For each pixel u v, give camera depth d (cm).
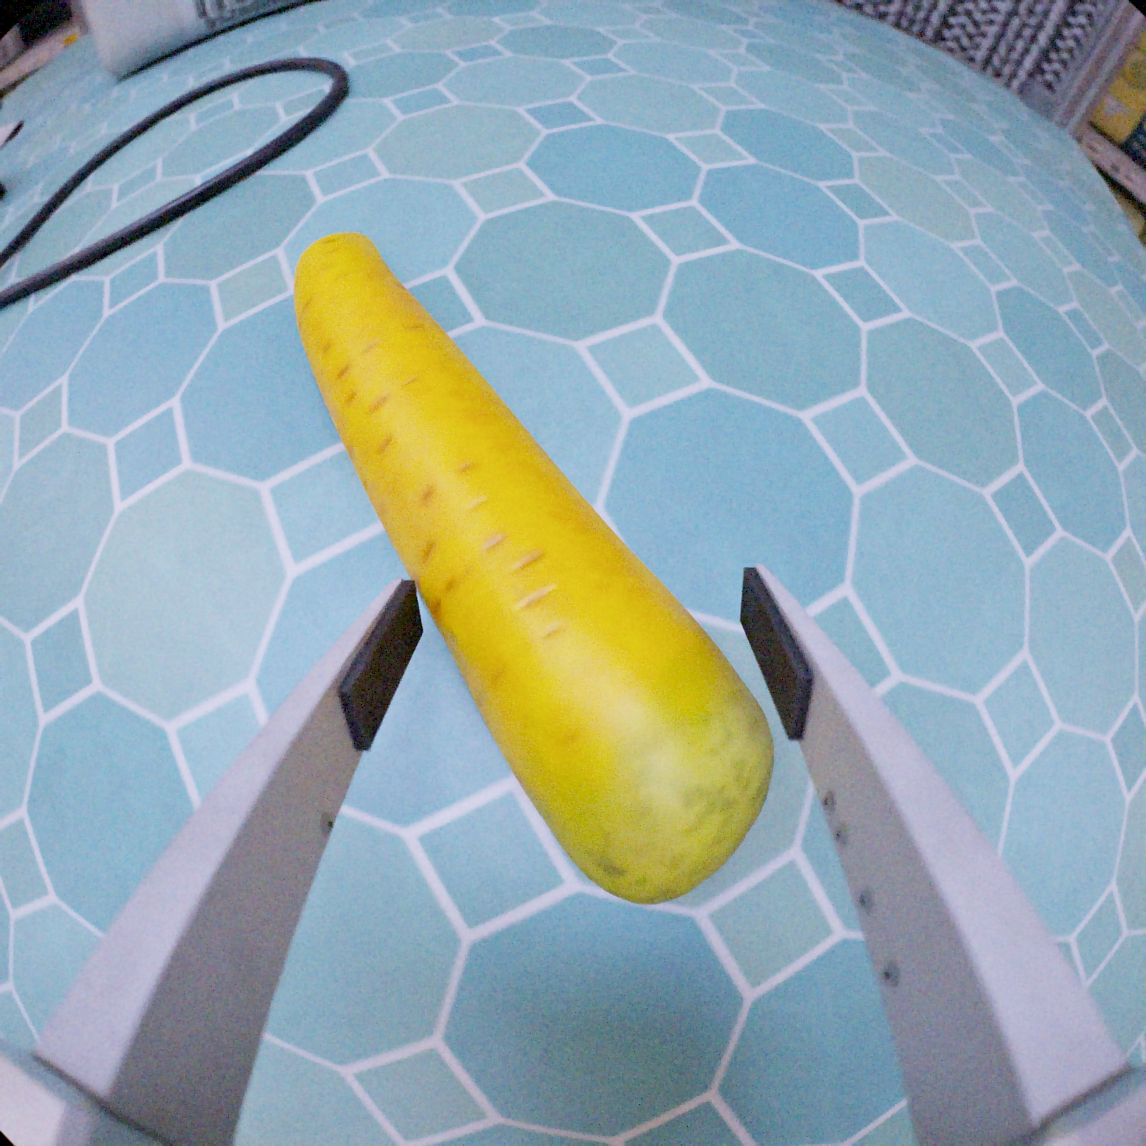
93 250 14.3
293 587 12.0
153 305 14.2
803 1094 9.3
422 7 22.5
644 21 22.6
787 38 24.0
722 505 13.3
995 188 20.6
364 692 7.5
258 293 14.4
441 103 18.1
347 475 12.9
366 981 9.7
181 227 15.4
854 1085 9.4
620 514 13.0
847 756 5.8
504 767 11.3
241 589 11.9
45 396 13.0
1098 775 12.0
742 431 14.0
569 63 19.8
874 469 14.0
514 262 15.2
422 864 10.6
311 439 13.1
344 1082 8.8
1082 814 11.6
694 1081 9.4
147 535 12.0
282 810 5.4
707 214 16.5
